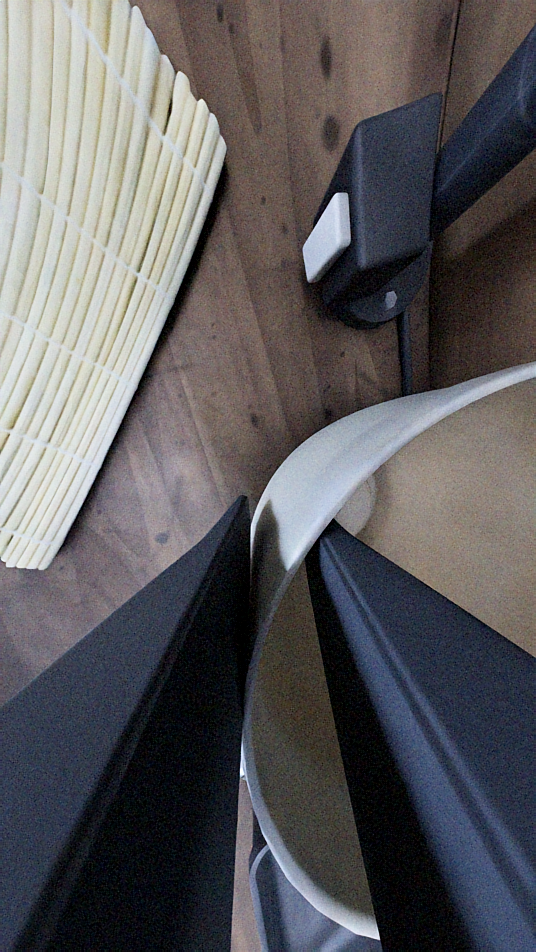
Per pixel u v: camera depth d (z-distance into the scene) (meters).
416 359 0.155
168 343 0.120
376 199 0.084
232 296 0.121
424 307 0.147
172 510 0.140
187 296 0.117
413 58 0.120
